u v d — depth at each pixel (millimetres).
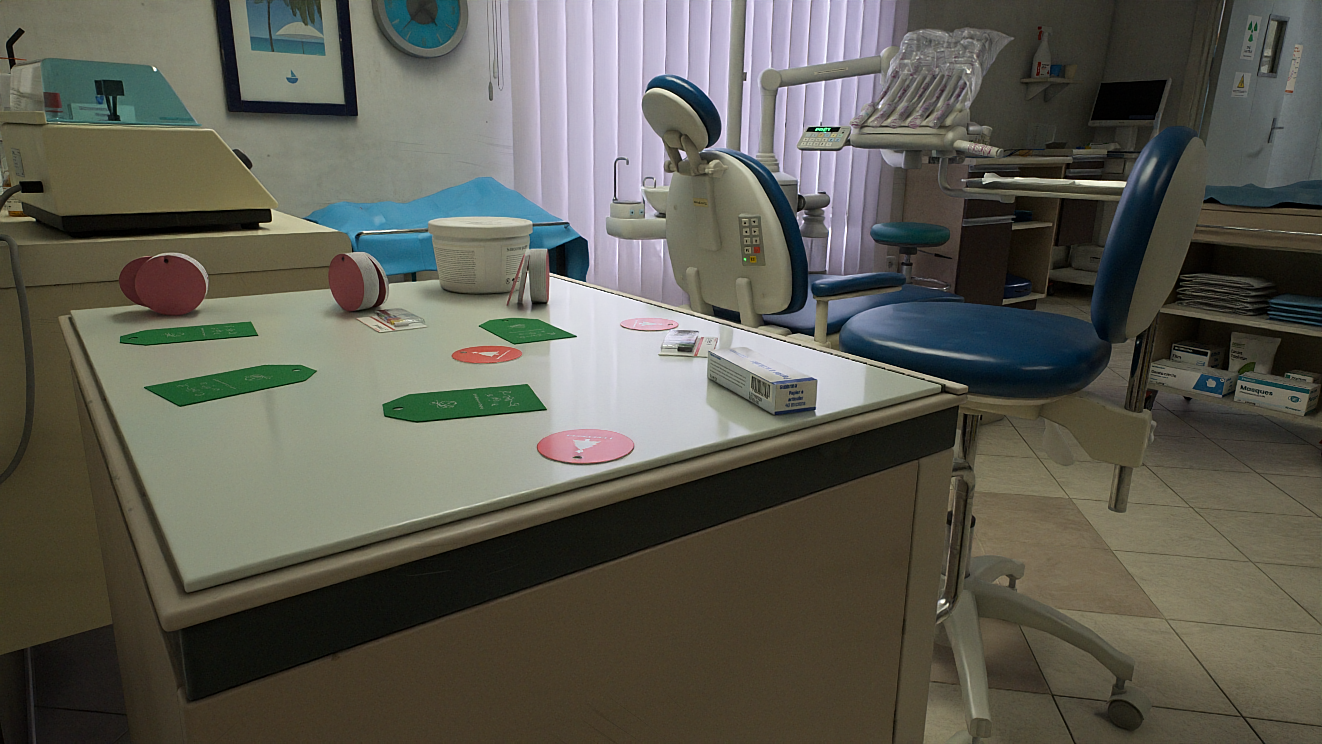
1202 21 4901
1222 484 2442
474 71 2946
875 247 4291
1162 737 1405
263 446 433
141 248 890
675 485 423
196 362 584
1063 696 1500
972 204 4213
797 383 493
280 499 371
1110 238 1126
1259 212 2668
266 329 683
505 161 3086
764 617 491
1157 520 2200
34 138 870
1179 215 1103
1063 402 1331
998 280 4499
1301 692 1532
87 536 922
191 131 927
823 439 483
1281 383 2726
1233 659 1621
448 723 375
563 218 3198
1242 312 2856
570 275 2778
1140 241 1092
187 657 304
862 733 580
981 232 4311
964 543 619
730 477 450
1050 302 5133
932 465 561
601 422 476
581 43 3081
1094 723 1432
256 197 985
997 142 4865
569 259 2760
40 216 950
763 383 500
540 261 784
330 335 667
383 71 2766
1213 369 2957
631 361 606
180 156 925
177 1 2403
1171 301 3039
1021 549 2027
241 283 956
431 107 2884
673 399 520
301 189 2695
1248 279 2841
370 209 2563
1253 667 1598
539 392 530
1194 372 2915
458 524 362
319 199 2733
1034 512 2229
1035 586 1861
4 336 843
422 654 359
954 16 4399
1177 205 1094
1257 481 2469
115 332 664
